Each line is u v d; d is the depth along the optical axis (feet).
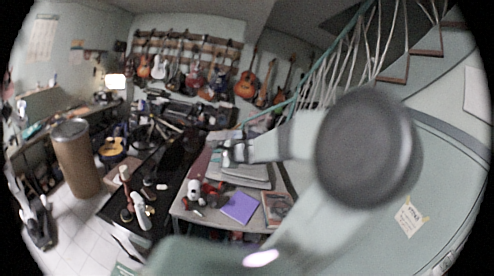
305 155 0.495
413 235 0.548
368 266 0.946
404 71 1.215
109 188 3.253
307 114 0.550
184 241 0.227
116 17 4.760
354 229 0.222
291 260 0.329
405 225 0.769
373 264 0.888
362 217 0.214
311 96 9.027
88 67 4.441
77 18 1.916
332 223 0.272
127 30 6.470
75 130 2.576
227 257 0.209
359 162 0.237
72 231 1.391
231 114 9.334
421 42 0.692
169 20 6.889
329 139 0.347
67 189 2.461
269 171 4.236
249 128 7.189
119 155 4.132
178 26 7.127
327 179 0.319
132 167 4.219
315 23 5.019
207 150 4.385
